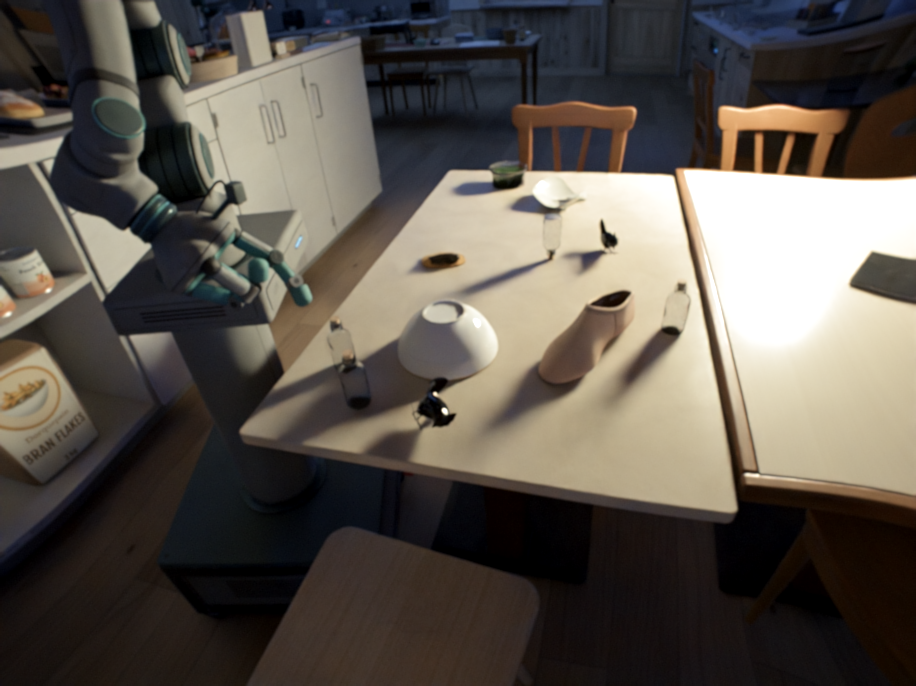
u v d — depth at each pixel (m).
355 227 3.234
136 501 1.591
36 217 1.401
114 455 1.635
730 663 1.094
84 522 1.529
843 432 0.663
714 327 0.881
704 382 0.788
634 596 1.250
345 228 3.185
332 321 0.821
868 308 0.890
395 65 6.930
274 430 0.771
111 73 0.530
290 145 2.413
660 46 6.596
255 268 0.653
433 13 6.582
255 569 1.090
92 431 1.639
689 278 1.040
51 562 1.426
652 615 1.204
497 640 0.775
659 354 0.851
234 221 0.870
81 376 1.847
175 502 1.584
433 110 5.404
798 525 1.336
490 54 4.459
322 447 0.737
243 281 0.642
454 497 1.520
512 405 0.778
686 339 0.878
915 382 0.730
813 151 1.680
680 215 1.288
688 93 5.742
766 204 1.288
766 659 1.097
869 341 0.814
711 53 4.353
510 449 0.708
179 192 0.787
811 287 0.959
